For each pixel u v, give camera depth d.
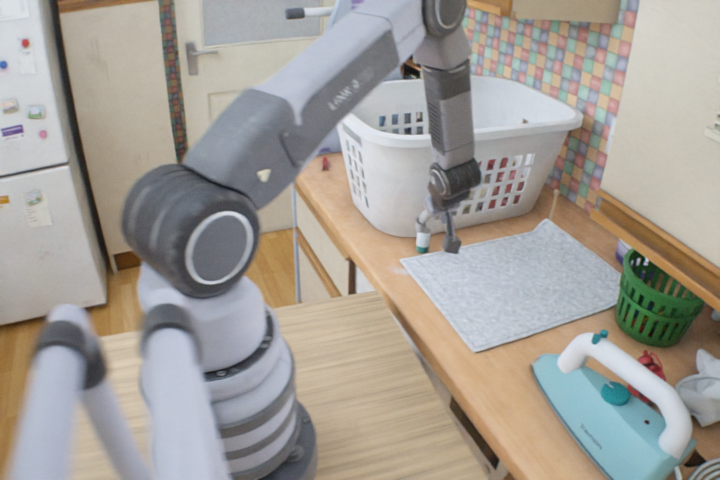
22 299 2.035
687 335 0.888
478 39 1.528
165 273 0.411
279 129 0.443
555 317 0.925
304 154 0.477
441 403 0.735
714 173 0.556
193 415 0.154
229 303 0.457
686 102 0.570
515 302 0.959
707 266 0.582
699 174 0.576
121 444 0.244
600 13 1.016
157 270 0.426
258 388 0.502
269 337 0.517
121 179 2.245
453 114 0.681
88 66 1.940
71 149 1.971
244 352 0.484
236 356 0.478
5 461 1.536
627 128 0.667
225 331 0.458
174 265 0.401
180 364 0.174
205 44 2.230
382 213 1.116
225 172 0.426
